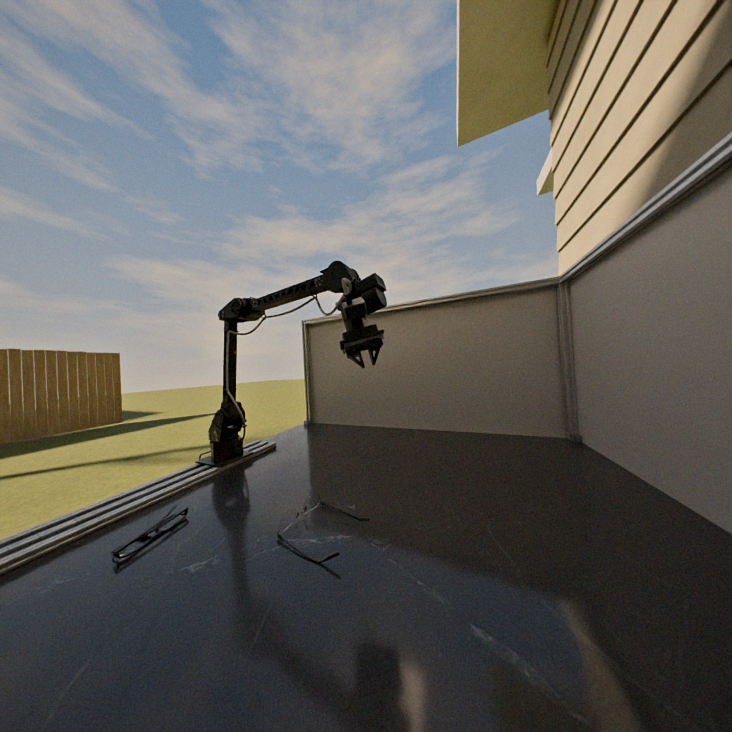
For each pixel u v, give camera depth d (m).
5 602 0.350
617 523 0.446
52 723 0.222
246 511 0.550
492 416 1.046
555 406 0.952
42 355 4.688
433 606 0.311
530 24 1.224
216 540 0.458
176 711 0.225
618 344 0.656
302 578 0.363
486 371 1.054
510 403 1.017
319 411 1.437
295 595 0.336
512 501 0.533
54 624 0.314
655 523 0.441
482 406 1.063
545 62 1.384
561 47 1.121
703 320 0.431
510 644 0.265
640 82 0.697
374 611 0.308
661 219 0.503
